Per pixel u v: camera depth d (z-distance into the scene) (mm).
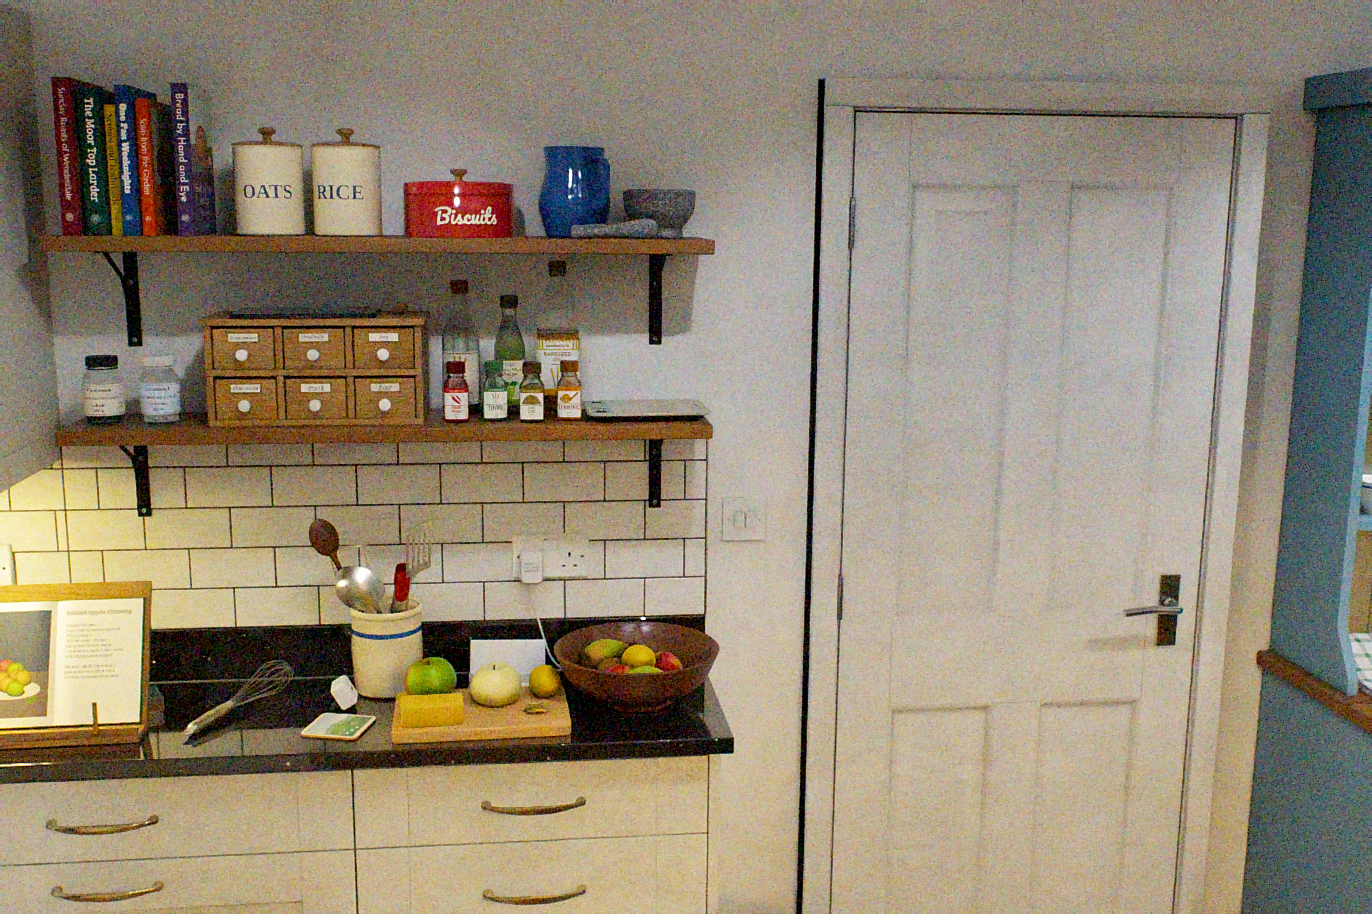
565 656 2477
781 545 2661
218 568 2527
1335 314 2579
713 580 2657
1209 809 2813
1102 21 2551
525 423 2374
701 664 2367
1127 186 2574
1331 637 2605
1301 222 2670
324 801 2265
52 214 2390
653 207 2345
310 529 2409
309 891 2290
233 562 2528
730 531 2634
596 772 2313
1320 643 2641
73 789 2210
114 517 2487
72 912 2247
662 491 2602
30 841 2217
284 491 2516
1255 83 2608
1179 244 2602
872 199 2515
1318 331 2634
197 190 2265
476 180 2466
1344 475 2557
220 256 2436
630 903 2365
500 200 2310
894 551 2645
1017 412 2624
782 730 2731
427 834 2297
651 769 2324
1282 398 2732
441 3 2404
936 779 2748
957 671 2707
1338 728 2570
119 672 2316
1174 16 2566
